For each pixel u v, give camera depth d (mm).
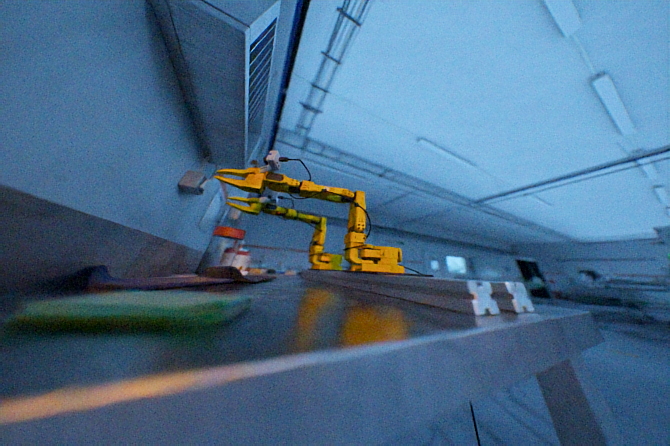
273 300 183
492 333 124
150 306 100
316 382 67
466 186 4057
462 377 97
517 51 1616
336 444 62
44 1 165
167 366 58
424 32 1523
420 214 6099
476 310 163
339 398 68
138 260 292
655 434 897
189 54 319
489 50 1619
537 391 1196
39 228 144
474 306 165
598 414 173
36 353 62
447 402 87
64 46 189
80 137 232
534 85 1888
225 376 57
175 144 434
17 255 136
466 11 1390
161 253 360
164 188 454
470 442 799
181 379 53
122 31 237
